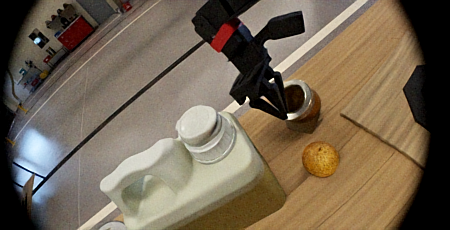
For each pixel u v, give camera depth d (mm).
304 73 529
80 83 4406
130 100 2690
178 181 230
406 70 382
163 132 1977
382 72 411
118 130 2394
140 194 274
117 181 228
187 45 2848
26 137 4495
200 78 2222
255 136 487
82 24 7469
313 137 419
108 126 2571
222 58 2250
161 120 2106
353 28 537
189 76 2349
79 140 2766
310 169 365
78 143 2729
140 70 3110
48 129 3798
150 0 6038
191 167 239
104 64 4281
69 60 7089
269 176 264
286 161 417
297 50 1780
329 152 355
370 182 320
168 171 228
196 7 3628
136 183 281
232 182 218
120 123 2466
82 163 2371
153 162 223
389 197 290
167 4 4728
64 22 7139
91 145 2510
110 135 2418
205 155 223
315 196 353
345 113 404
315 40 1748
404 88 358
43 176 2625
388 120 351
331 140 397
